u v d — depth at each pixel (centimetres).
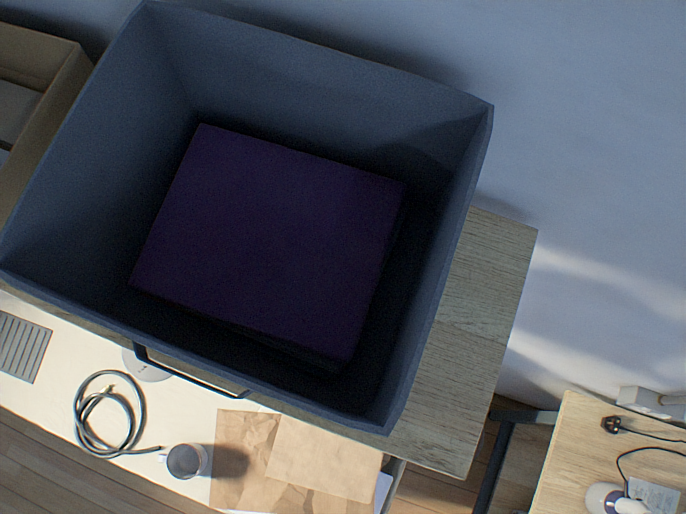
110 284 51.1
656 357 90.8
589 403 138.5
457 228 34.1
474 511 187.1
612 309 76.6
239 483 127.7
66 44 50.5
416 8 35.9
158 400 133.7
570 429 136.5
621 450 134.7
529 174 50.9
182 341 52.7
